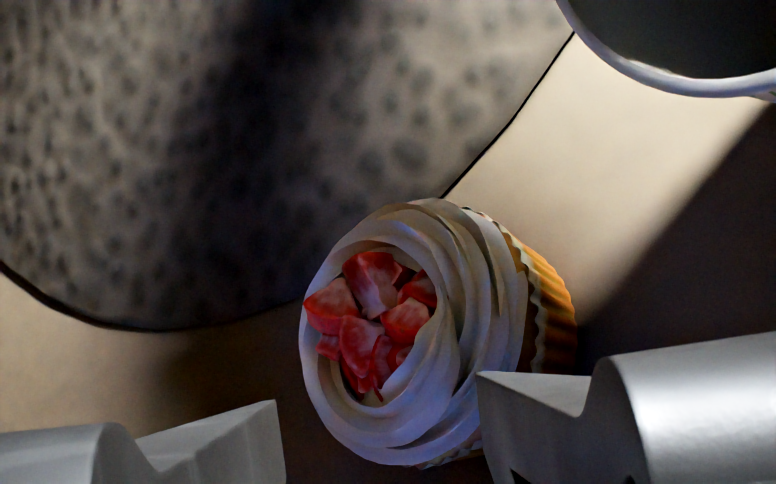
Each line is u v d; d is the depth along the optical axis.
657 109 0.362
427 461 0.357
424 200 0.364
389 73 0.419
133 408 0.477
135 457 0.118
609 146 0.370
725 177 0.347
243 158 0.454
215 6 0.474
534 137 0.386
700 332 0.345
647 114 0.364
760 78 0.221
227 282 0.451
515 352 0.342
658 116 0.362
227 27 0.468
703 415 0.106
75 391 0.499
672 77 0.232
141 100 0.492
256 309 0.443
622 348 0.359
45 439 0.110
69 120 0.517
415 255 0.349
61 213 0.512
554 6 0.383
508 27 0.392
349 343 0.349
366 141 0.421
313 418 0.424
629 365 0.110
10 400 0.523
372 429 0.344
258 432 0.167
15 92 0.542
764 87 0.222
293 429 0.428
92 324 0.498
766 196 0.339
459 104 0.400
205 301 0.456
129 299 0.481
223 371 0.452
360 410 0.350
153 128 0.486
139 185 0.486
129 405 0.479
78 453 0.108
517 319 0.343
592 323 0.366
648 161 0.362
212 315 0.454
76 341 0.502
